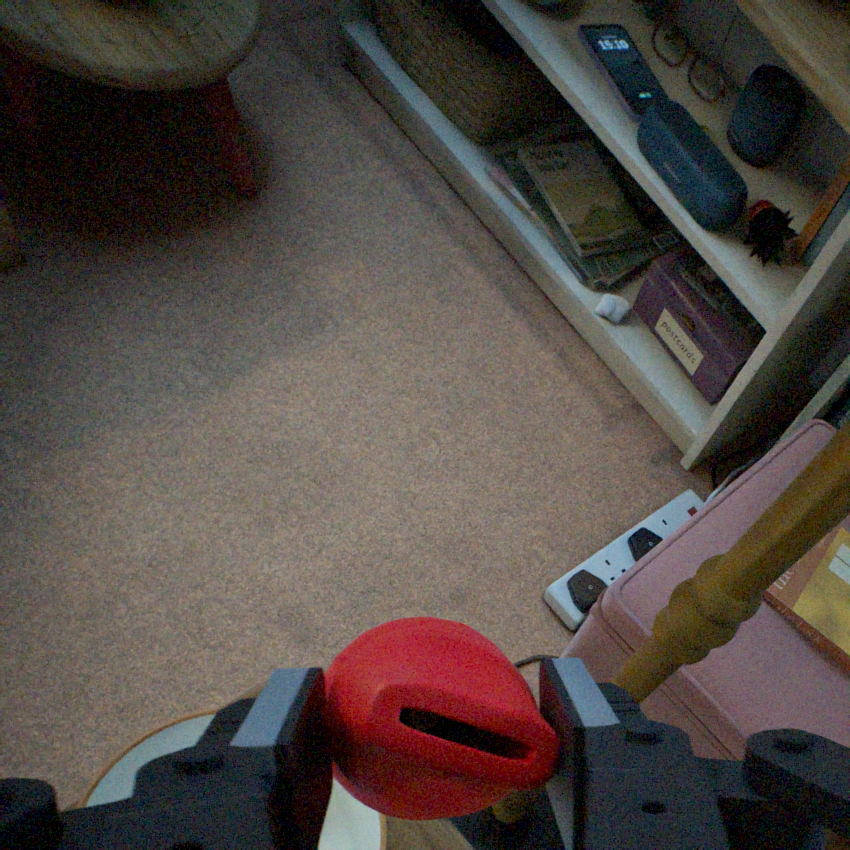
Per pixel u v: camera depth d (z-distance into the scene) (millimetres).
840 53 845
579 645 900
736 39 1147
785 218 1044
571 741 111
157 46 944
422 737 110
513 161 1277
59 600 928
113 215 1100
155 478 1011
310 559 1050
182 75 953
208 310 1107
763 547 362
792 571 842
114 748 902
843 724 832
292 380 1120
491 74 1181
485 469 1188
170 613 967
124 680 927
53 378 1004
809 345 1205
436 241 1286
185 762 87
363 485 1110
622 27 1110
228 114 1076
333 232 1221
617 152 1060
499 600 1130
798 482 332
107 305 1058
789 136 1116
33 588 922
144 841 64
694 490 1318
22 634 904
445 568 1115
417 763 110
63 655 912
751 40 1133
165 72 941
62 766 878
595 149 1354
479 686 130
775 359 1128
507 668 136
